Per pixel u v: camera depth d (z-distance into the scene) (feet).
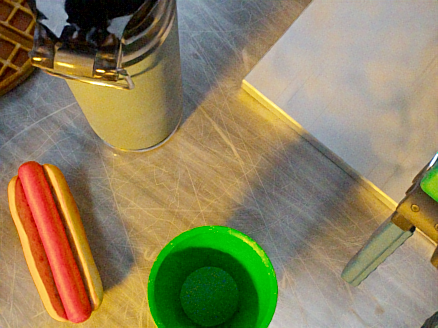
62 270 1.716
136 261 1.844
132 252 1.849
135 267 1.840
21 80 1.933
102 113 1.547
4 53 1.927
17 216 1.757
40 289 1.725
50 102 1.938
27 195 1.757
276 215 1.883
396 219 1.161
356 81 1.912
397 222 1.162
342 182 1.908
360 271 1.260
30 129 1.918
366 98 1.902
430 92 1.911
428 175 1.070
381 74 1.919
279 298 1.832
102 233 1.858
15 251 1.841
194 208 1.881
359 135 1.877
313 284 1.843
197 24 2.003
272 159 1.918
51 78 1.954
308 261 1.856
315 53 1.928
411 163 1.863
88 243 1.787
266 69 1.913
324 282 1.845
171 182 1.895
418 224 1.118
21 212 1.768
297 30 1.942
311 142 1.912
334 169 1.916
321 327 1.818
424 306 1.837
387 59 1.930
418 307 1.836
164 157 1.911
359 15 1.958
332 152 1.866
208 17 2.009
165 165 1.906
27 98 1.939
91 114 1.610
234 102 1.952
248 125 1.938
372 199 1.900
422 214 1.105
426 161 1.866
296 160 1.919
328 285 1.843
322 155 1.924
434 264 1.067
